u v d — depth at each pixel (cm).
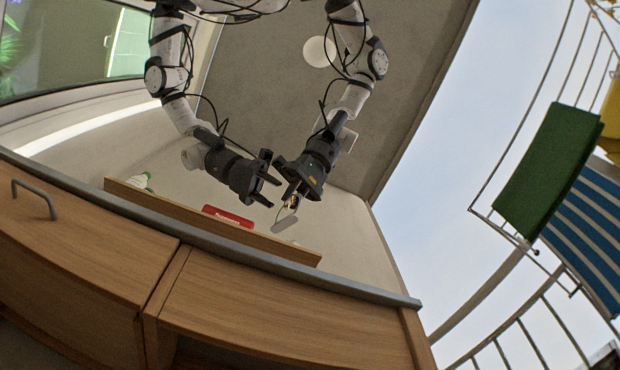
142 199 78.4
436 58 144.6
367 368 28.4
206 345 49.7
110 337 30.5
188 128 64.0
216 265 33.9
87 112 72.0
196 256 33.6
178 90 64.6
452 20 127.3
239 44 149.3
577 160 27.1
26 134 47.2
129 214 32.7
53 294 26.6
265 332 28.1
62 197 29.2
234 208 121.1
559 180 30.8
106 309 26.4
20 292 28.5
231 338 25.7
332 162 61.7
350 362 28.4
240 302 30.4
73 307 27.5
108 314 26.9
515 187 41.7
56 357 38.7
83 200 30.9
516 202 40.6
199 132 63.1
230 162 60.9
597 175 32.5
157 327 25.4
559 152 31.4
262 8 51.3
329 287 38.1
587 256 32.4
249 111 174.7
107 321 28.0
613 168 30.1
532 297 48.1
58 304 27.9
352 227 154.1
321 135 62.3
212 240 34.7
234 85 164.8
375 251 140.5
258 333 27.6
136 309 23.8
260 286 33.9
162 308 25.1
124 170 106.4
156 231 33.0
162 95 60.4
